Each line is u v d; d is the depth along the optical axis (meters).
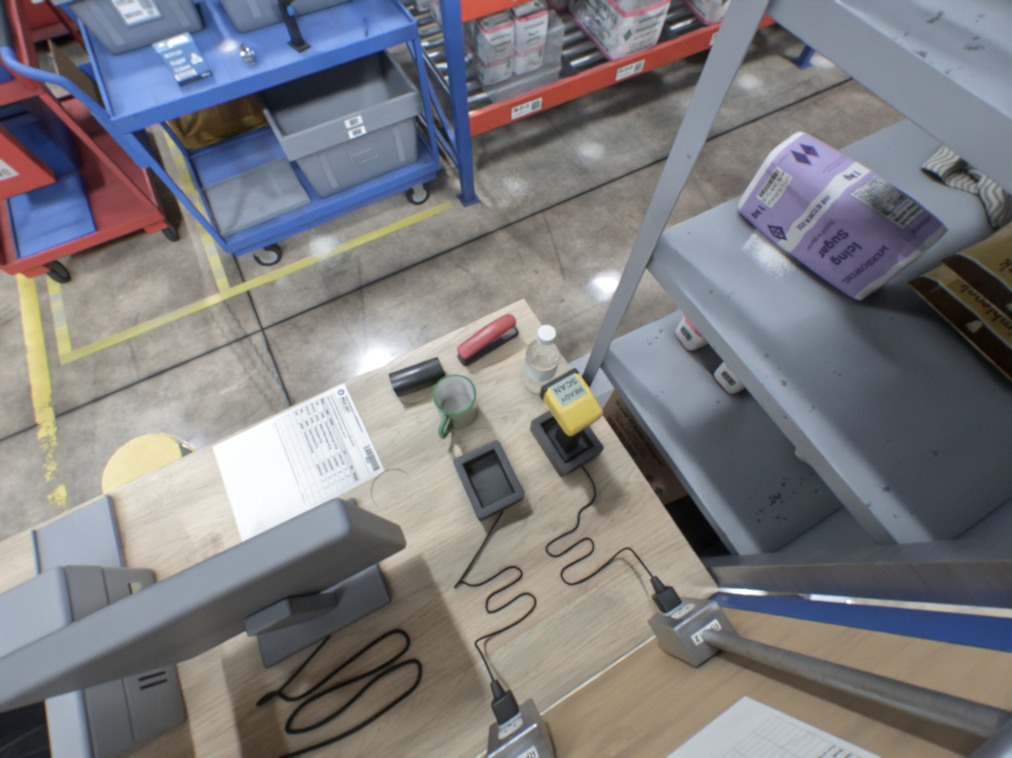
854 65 0.315
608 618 0.755
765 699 0.407
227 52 1.545
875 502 0.483
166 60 1.400
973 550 0.358
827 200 0.530
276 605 0.585
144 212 2.012
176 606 0.428
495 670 0.725
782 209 0.578
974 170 0.665
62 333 2.032
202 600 0.432
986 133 0.272
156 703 0.657
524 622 0.753
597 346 0.902
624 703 0.568
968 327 0.542
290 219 1.967
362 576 0.767
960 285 0.551
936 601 0.392
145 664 0.536
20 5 1.660
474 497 0.793
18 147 1.526
